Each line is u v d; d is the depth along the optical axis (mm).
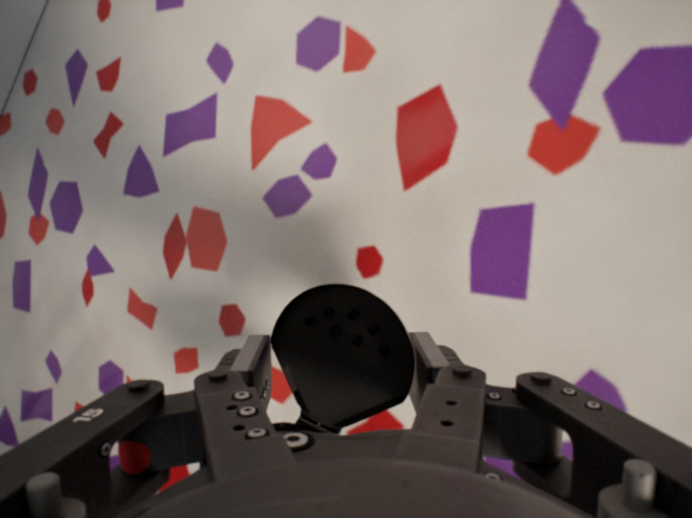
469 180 200
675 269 168
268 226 247
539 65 186
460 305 203
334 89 227
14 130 348
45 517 82
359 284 224
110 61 298
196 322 271
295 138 238
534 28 186
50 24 325
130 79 290
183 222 274
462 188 201
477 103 197
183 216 274
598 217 178
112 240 302
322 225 232
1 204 359
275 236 245
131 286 295
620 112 174
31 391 348
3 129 355
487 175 196
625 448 91
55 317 332
